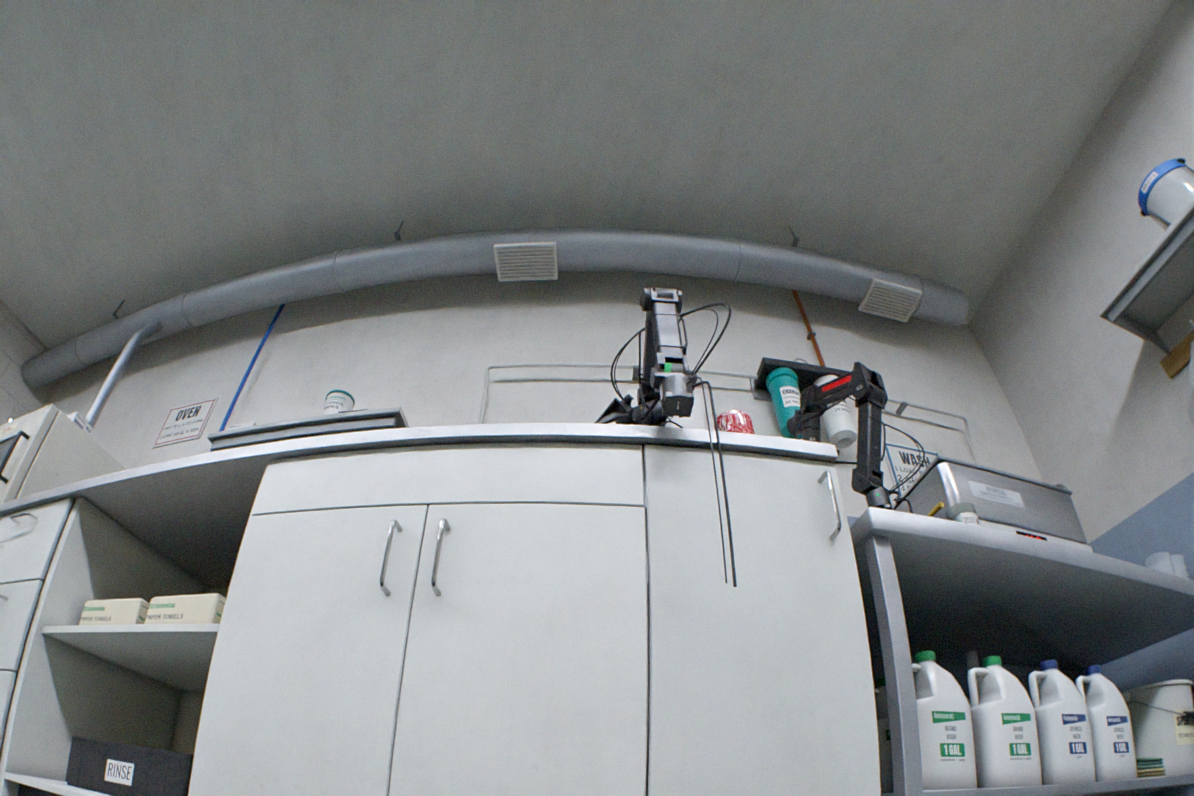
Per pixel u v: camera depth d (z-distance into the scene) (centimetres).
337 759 79.8
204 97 105.6
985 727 79.4
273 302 192.2
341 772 79.2
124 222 151.8
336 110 124.3
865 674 76.5
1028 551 76.6
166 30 75.1
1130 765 70.3
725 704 77.3
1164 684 79.1
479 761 78.1
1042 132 79.4
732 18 83.7
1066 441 137.6
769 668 78.2
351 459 96.1
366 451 96.3
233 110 114.7
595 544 86.2
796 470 87.6
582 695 79.5
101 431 206.4
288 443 97.2
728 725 76.4
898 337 181.1
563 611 83.4
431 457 94.3
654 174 153.6
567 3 86.6
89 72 78.8
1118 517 117.1
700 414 158.5
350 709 81.9
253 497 113.4
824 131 117.2
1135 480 106.1
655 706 78.2
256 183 151.2
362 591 87.4
